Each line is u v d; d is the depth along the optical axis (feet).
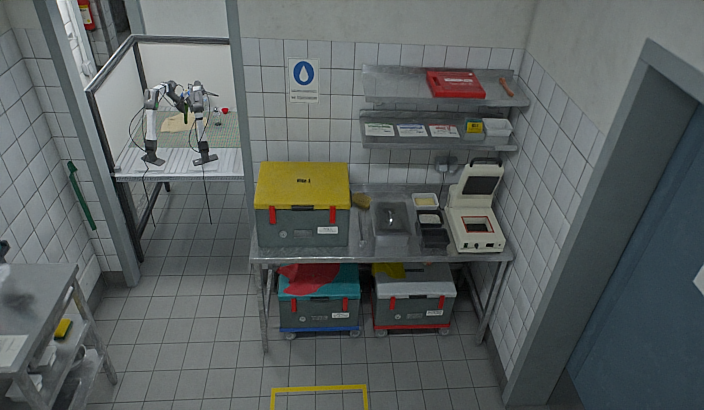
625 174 6.471
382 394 9.818
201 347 10.375
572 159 7.241
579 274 7.584
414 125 9.228
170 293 11.473
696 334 5.955
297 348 10.529
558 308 8.043
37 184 8.624
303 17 8.213
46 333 6.969
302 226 8.645
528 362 8.907
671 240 6.381
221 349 10.372
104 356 9.000
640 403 6.987
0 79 7.616
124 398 9.357
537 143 8.415
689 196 6.073
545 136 8.108
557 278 7.646
